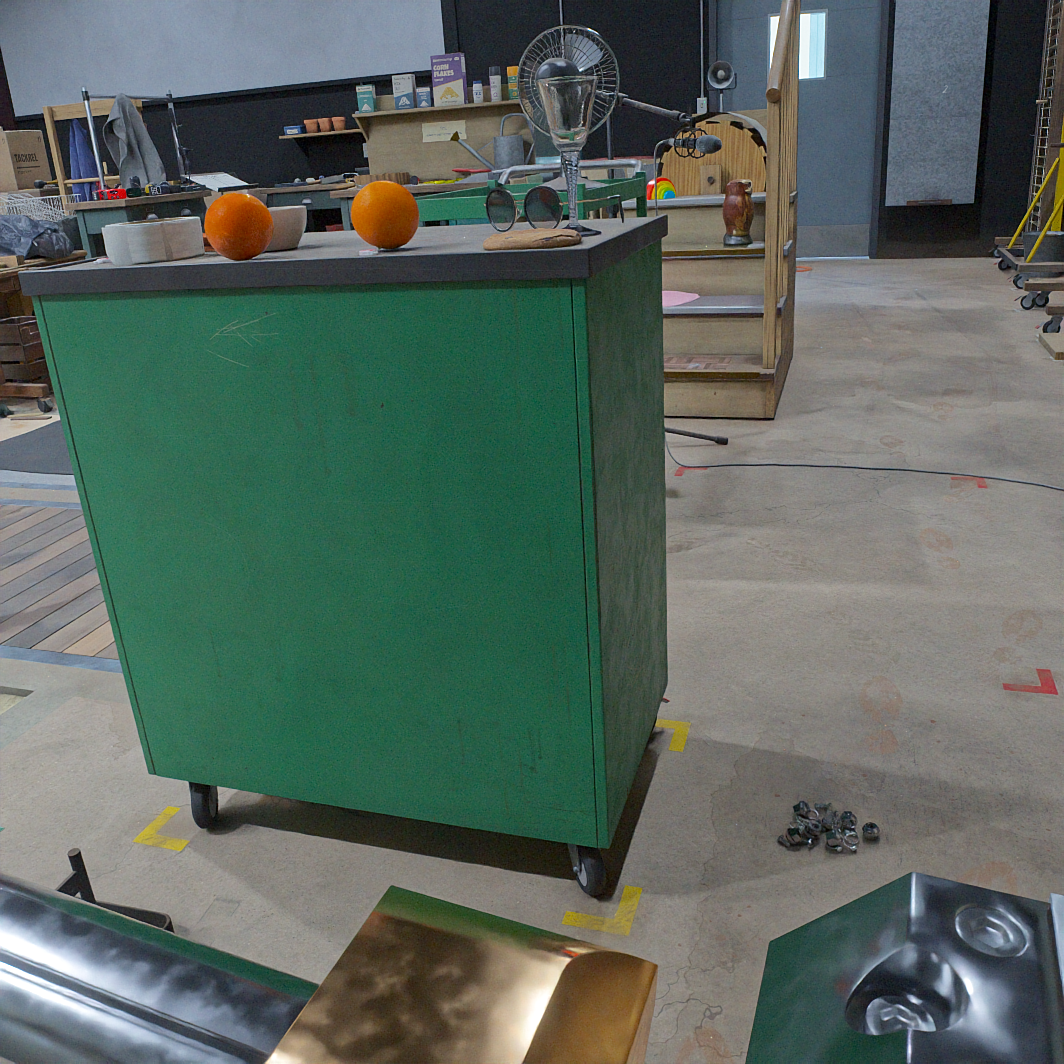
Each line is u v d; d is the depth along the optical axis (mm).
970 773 1502
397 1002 611
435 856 1407
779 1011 533
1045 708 1653
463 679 1211
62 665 2035
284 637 1275
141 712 1413
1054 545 2282
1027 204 7032
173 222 1191
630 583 1272
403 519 1151
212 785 1424
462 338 1043
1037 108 6750
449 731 1249
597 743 1185
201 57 8511
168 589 1307
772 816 1441
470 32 7777
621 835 1424
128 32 8631
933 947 492
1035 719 1625
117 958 720
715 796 1494
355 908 1317
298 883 1370
